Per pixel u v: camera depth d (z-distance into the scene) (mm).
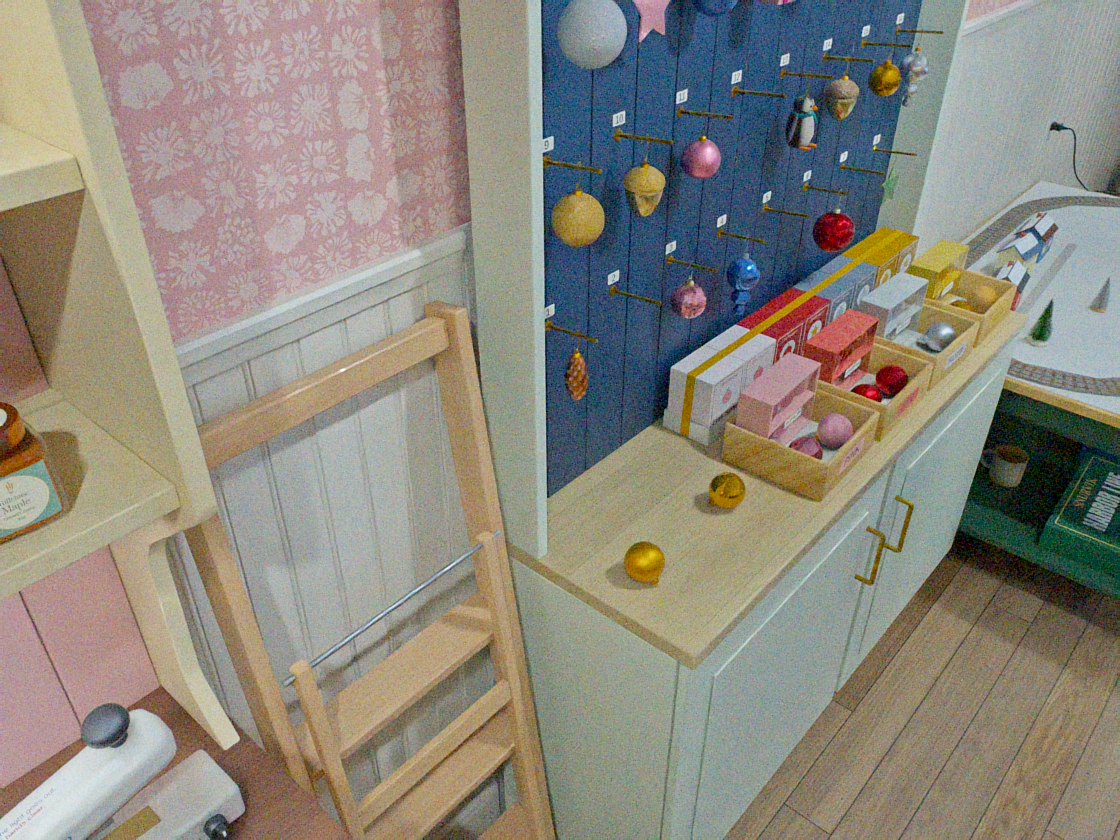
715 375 1585
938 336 1842
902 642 2298
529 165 1045
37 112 583
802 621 1576
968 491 2303
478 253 1171
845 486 1531
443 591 1456
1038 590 2446
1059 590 2446
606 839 1625
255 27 876
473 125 1077
